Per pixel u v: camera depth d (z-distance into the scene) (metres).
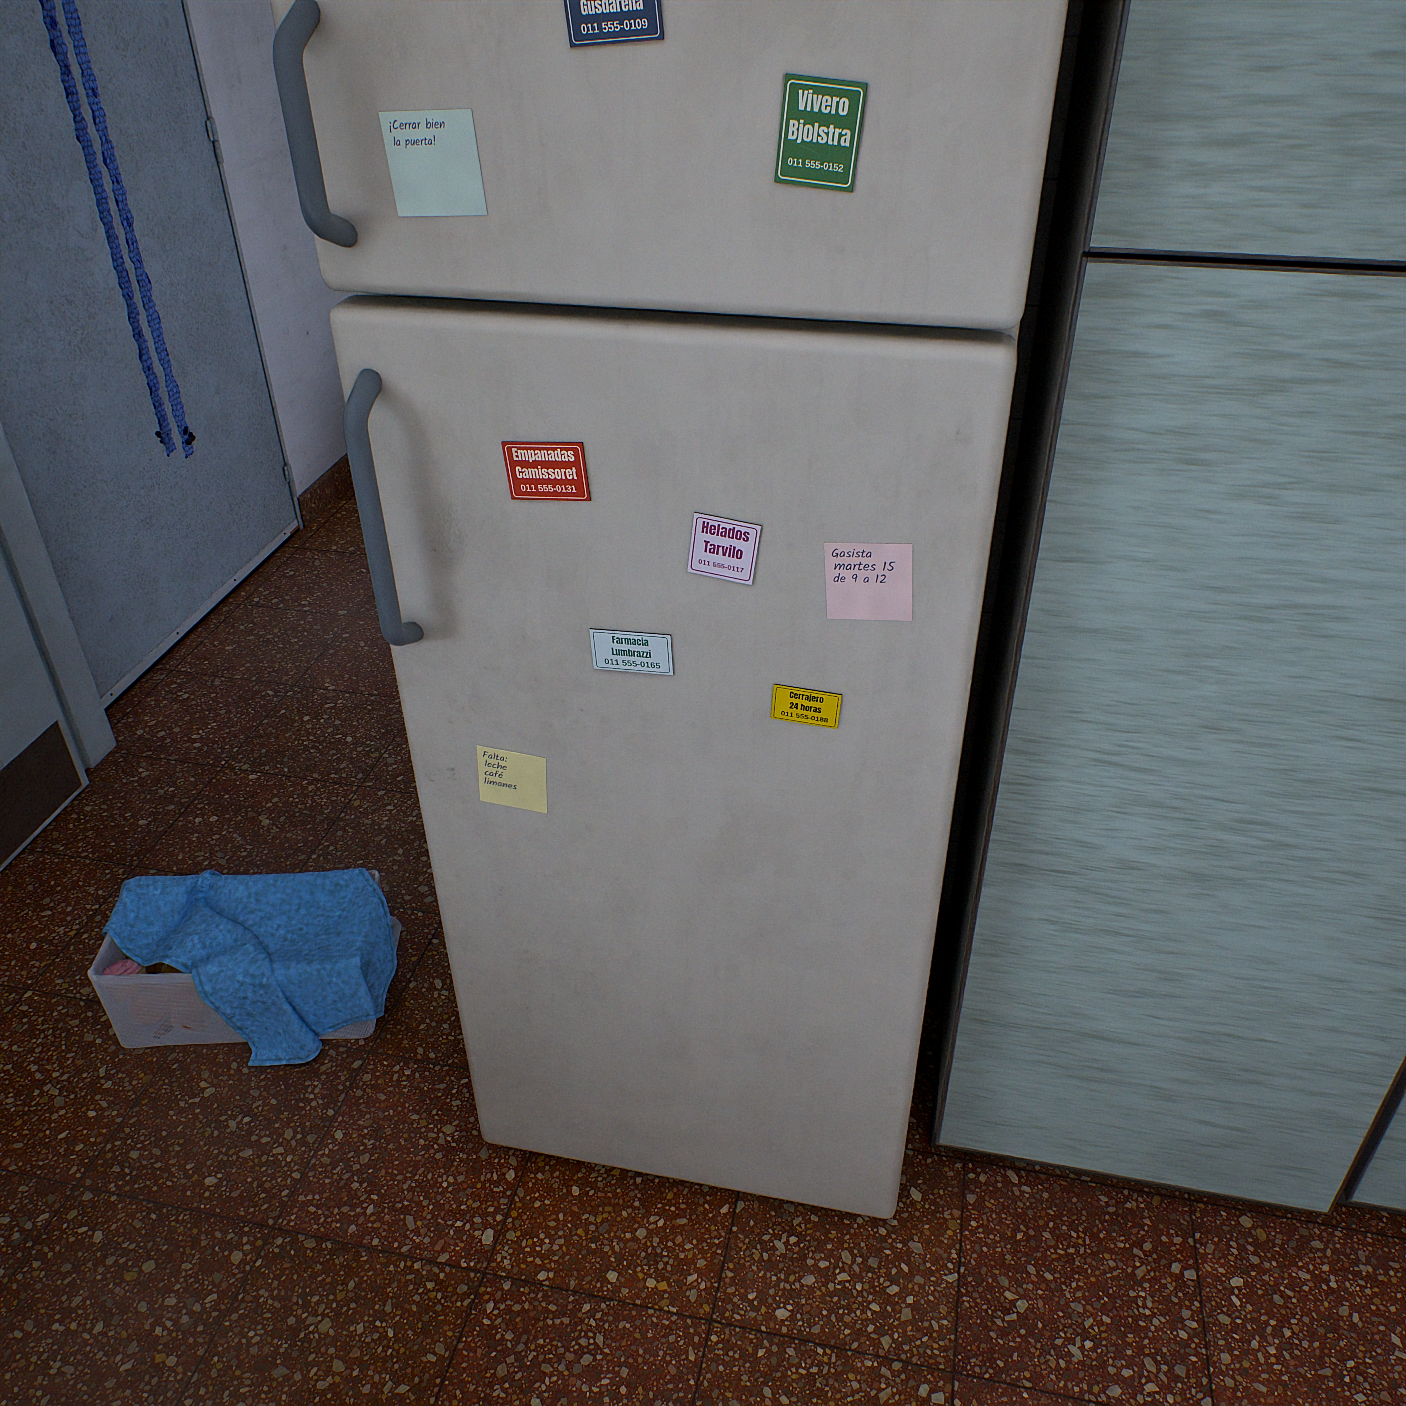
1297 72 0.871
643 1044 1.509
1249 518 1.063
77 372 2.458
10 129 2.219
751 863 1.296
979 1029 1.499
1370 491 1.027
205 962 1.838
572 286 0.980
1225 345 0.986
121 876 2.240
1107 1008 1.432
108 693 2.661
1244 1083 1.453
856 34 0.835
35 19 2.246
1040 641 1.176
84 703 2.457
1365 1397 1.469
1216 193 0.926
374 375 1.058
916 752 1.167
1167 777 1.232
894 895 1.278
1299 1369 1.497
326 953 1.861
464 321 1.020
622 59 0.876
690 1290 1.587
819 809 1.234
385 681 2.755
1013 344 0.953
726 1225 1.661
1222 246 0.945
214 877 1.994
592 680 1.203
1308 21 0.853
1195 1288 1.581
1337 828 1.223
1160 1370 1.497
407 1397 1.481
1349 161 0.895
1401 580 1.065
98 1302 1.583
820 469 1.023
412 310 1.031
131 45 2.500
